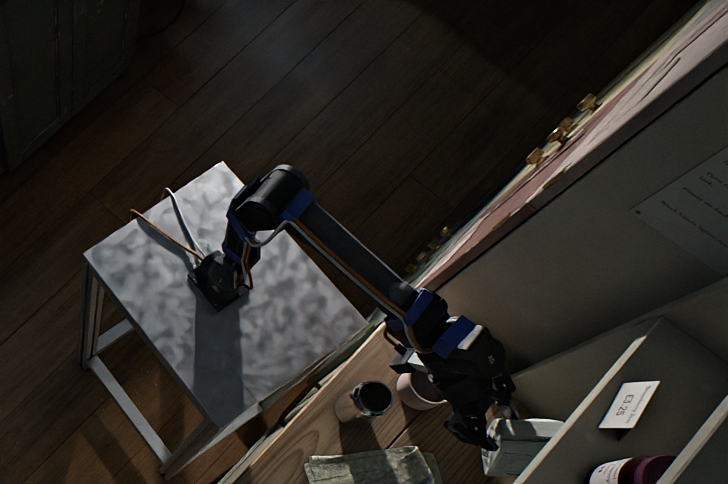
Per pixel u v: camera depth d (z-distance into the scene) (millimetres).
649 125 963
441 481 1387
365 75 2705
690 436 1004
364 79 2700
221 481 2168
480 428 1230
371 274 1155
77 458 2357
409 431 1439
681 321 1040
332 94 2690
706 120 904
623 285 1164
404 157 2596
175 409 2383
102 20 2315
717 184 945
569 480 998
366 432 1444
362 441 1439
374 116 2652
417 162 2587
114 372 2433
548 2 2746
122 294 1590
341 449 1437
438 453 1423
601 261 1163
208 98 2719
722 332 1004
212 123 2687
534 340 1402
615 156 1023
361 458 1411
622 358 1051
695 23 1227
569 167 1094
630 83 1327
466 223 2125
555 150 1505
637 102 1082
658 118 948
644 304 1159
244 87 2723
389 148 2610
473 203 2528
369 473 1397
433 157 2589
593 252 1162
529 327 1387
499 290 1377
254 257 1444
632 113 986
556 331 1342
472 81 2668
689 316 1024
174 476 2320
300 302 1558
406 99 2664
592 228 1132
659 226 1045
